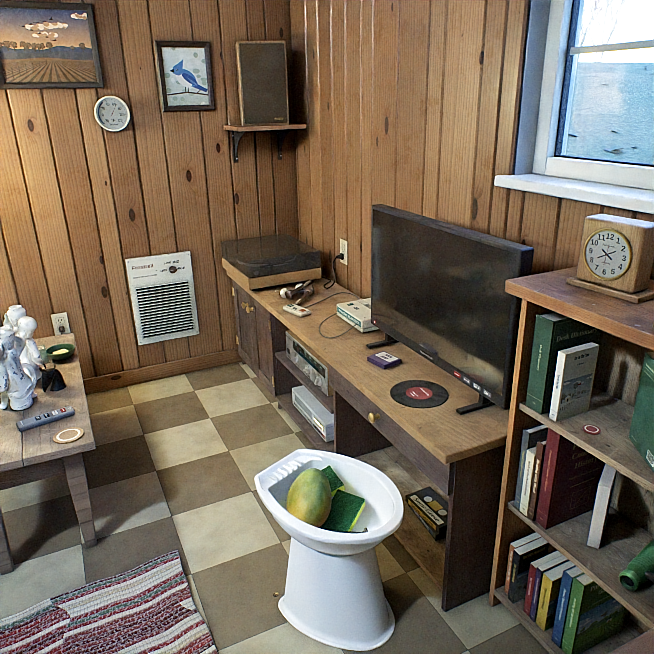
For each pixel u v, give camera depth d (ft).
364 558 5.058
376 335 7.119
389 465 7.253
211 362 10.494
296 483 5.028
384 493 5.226
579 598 4.550
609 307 3.771
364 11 7.198
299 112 9.485
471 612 5.479
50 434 5.942
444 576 5.370
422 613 5.480
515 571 5.182
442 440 4.935
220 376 10.233
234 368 10.525
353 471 5.532
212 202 9.588
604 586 4.241
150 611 5.536
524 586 5.281
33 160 8.264
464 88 5.805
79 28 7.957
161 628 5.353
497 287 4.880
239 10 8.811
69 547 6.384
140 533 6.568
